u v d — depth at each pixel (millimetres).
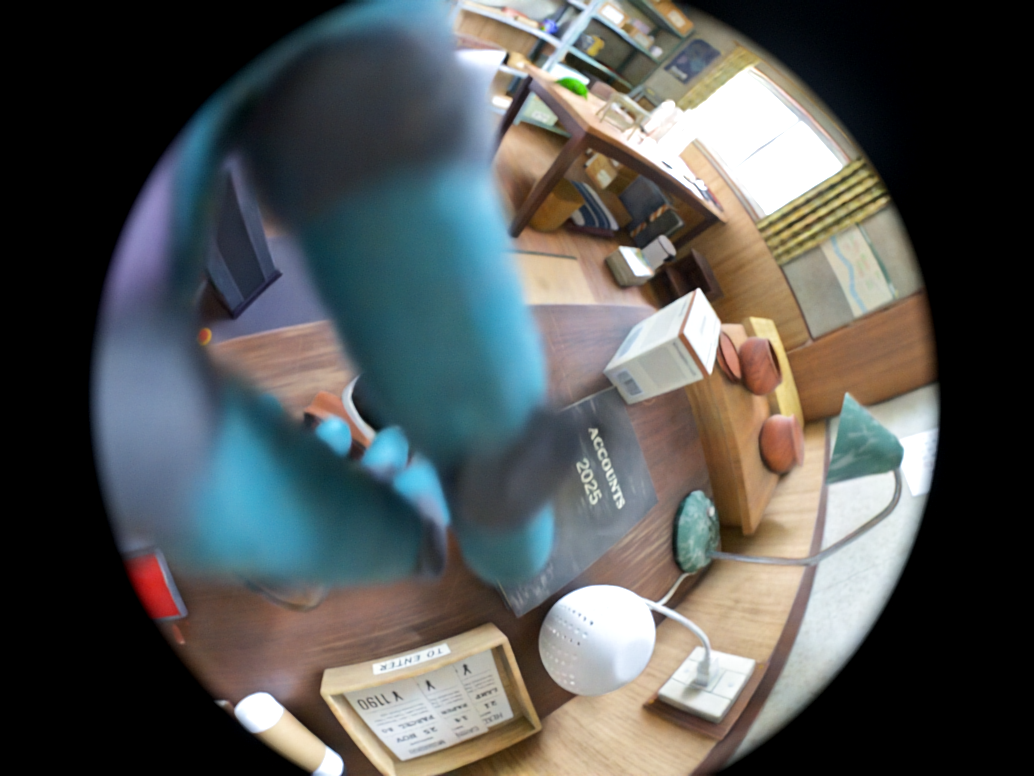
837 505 307
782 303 1319
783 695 96
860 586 134
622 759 118
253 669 108
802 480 473
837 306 982
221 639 103
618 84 1663
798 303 1218
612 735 154
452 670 183
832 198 753
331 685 123
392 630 185
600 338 392
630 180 1943
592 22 1024
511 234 1336
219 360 173
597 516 285
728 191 1384
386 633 182
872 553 156
